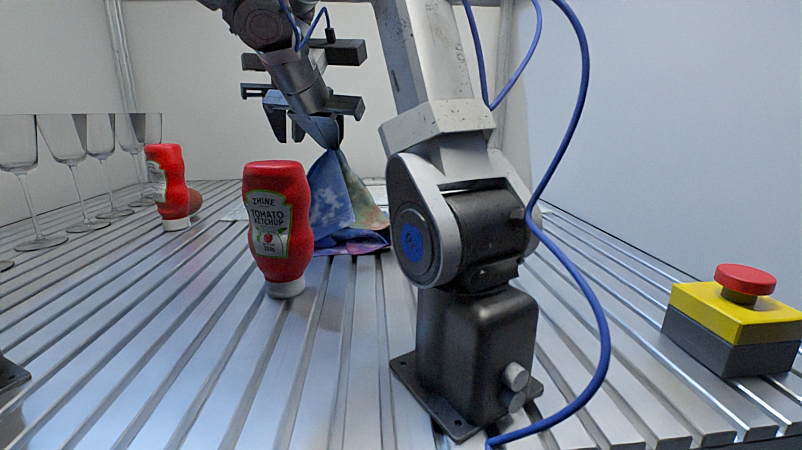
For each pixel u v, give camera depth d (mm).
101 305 385
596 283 450
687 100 455
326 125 499
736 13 385
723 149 408
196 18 972
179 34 980
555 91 791
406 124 234
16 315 357
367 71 1052
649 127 522
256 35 355
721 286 314
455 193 236
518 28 976
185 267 478
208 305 384
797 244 334
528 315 229
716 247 420
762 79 361
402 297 404
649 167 525
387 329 344
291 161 385
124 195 908
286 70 401
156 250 546
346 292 416
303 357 321
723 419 237
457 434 225
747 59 376
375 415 245
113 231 623
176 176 596
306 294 410
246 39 356
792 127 335
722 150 410
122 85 979
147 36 974
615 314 369
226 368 289
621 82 579
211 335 332
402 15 236
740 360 269
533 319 233
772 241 357
